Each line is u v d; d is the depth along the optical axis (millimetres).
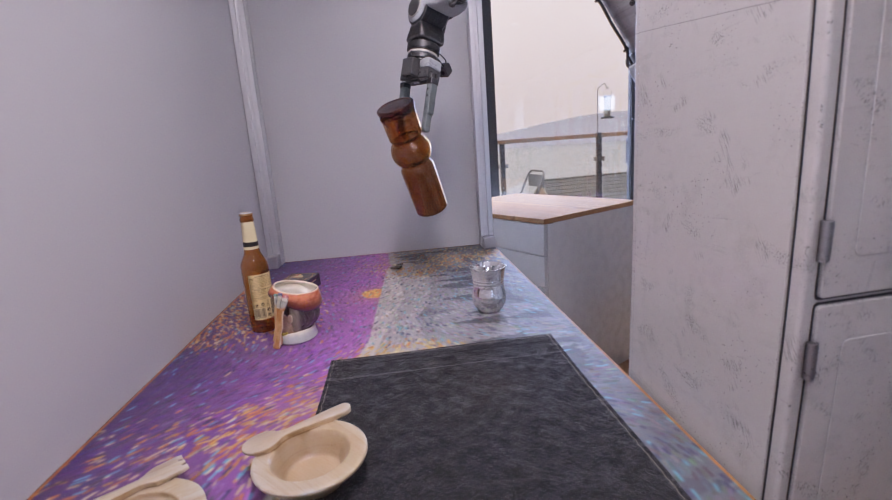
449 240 1497
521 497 422
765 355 396
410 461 484
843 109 323
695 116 452
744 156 397
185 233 883
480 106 1381
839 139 328
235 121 1227
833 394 380
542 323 825
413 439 520
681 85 467
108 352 621
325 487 411
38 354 500
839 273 353
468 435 520
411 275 1200
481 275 864
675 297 516
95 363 592
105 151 655
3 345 456
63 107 574
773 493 404
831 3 309
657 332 558
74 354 556
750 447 423
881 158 335
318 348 791
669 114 492
